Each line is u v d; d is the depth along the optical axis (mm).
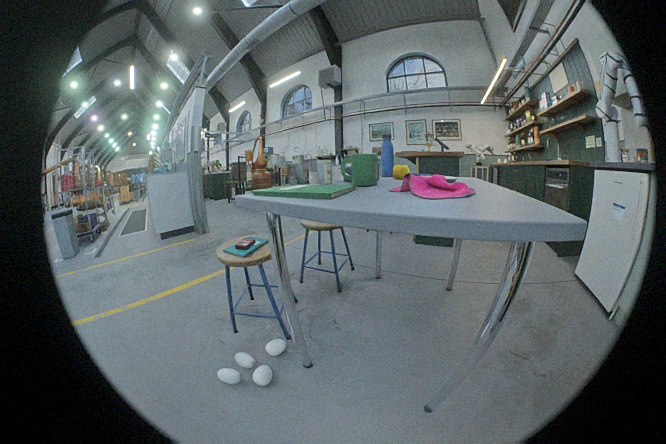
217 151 10098
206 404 186
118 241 1097
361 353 587
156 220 1479
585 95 550
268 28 3364
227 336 581
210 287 941
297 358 544
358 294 1036
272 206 318
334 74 4438
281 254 432
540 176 1338
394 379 433
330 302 961
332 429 224
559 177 956
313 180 5305
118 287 481
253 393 321
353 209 239
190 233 1911
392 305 907
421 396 329
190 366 322
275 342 562
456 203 248
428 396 321
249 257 625
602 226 344
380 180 758
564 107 992
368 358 556
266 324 730
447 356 489
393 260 1461
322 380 442
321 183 620
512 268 180
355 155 515
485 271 1065
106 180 7902
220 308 768
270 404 293
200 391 229
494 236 153
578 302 339
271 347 533
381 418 264
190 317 612
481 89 3124
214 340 527
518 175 1989
